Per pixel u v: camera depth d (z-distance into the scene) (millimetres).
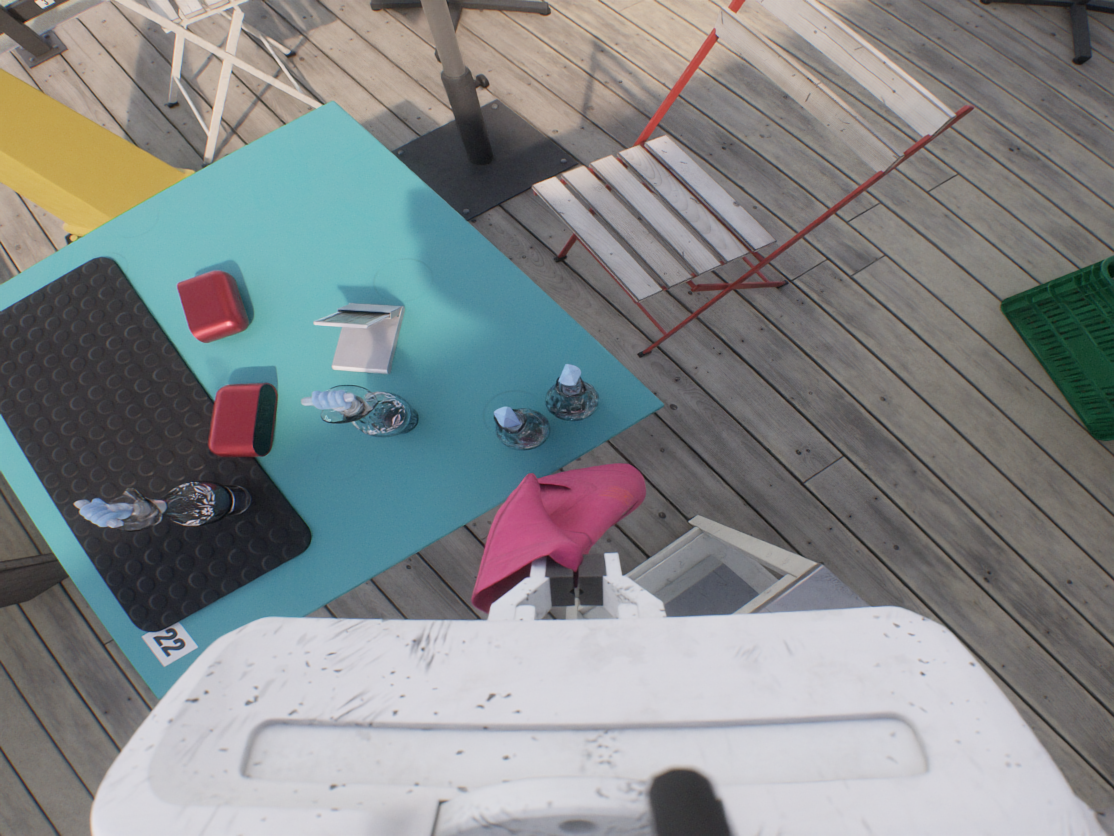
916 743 99
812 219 1417
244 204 651
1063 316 1193
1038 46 1534
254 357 605
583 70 1563
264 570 547
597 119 1511
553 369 589
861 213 1420
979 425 1280
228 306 581
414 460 573
